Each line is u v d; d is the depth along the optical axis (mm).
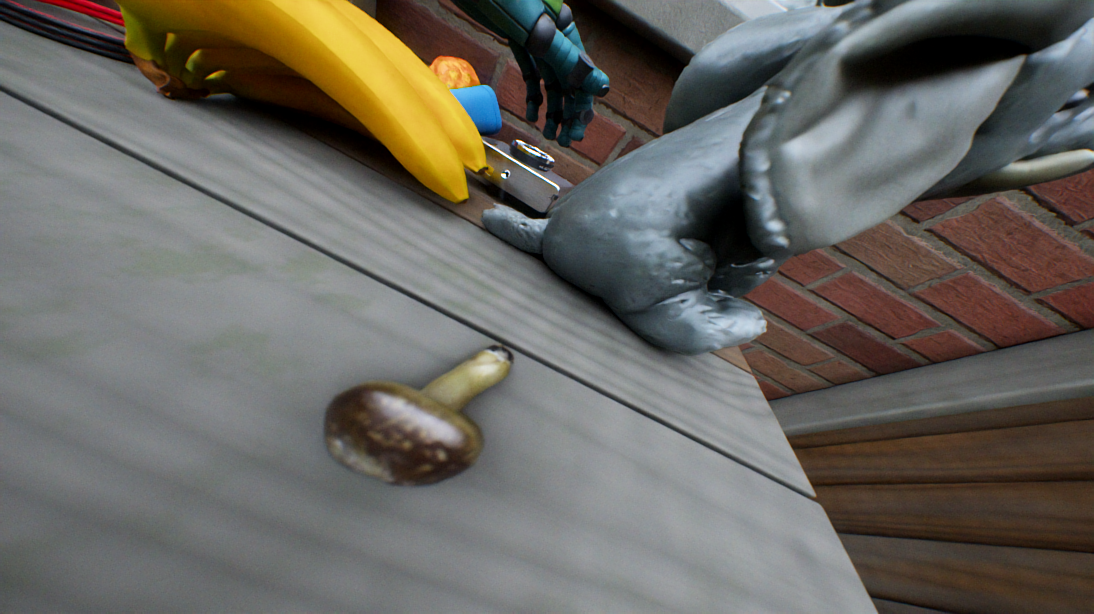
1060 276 351
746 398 184
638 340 177
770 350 566
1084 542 302
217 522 51
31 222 74
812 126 82
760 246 109
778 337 539
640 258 132
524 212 268
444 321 114
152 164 110
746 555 95
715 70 141
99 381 58
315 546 54
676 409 140
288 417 67
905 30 62
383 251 130
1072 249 331
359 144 212
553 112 251
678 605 74
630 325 174
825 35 67
